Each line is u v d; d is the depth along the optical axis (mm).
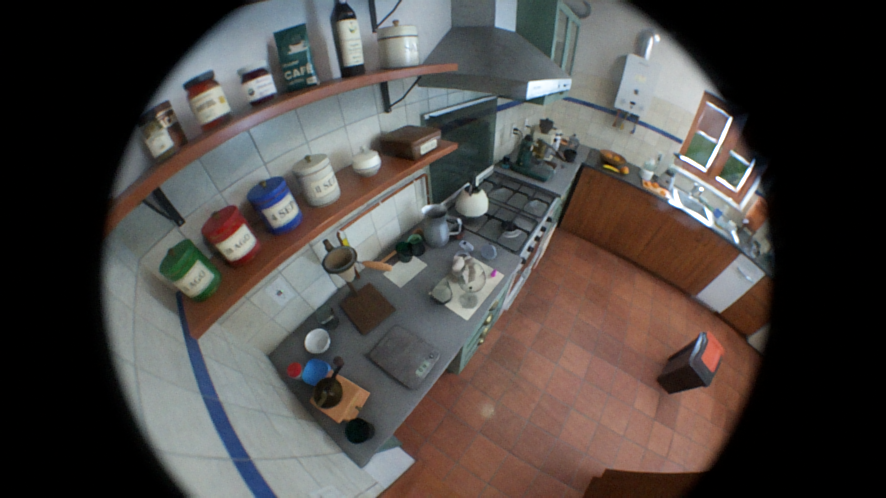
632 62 1172
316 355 827
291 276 788
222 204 477
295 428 510
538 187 1540
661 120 1418
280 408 540
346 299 971
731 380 1175
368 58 574
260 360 709
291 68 381
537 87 624
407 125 808
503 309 1743
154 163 277
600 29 1183
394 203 1073
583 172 1899
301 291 859
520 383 1539
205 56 242
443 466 1220
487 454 1254
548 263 2233
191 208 407
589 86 1675
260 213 464
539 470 1152
